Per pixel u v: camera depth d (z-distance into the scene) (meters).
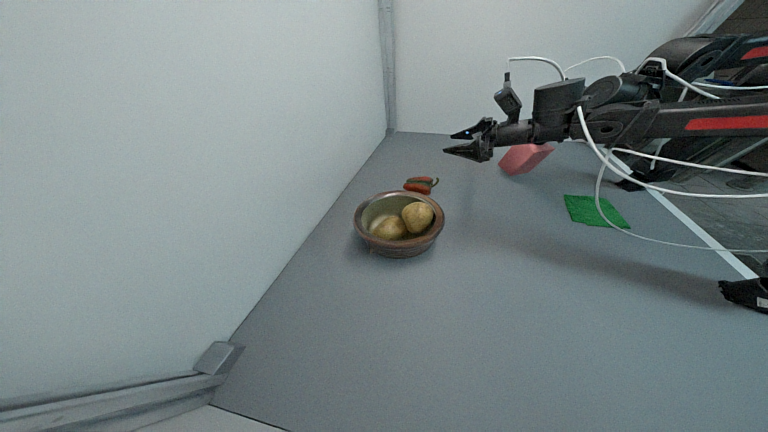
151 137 0.199
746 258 1.320
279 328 0.348
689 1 0.528
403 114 0.949
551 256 0.449
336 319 0.358
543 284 0.401
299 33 0.350
